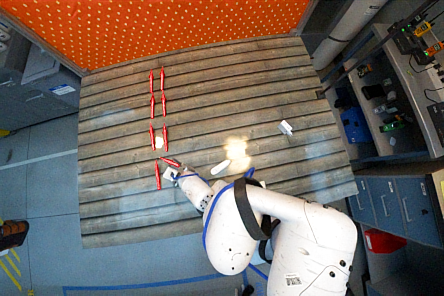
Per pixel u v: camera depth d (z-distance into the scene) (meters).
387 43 0.796
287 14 0.773
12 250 1.303
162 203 0.702
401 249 1.158
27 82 0.845
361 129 1.226
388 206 0.931
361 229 1.224
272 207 0.158
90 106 0.812
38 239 1.340
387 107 0.963
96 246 0.658
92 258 1.316
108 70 0.861
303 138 0.762
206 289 1.268
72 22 0.567
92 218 0.686
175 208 0.697
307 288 0.113
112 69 0.862
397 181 0.853
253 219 0.170
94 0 0.516
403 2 0.873
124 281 1.276
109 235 0.670
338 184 0.712
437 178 0.621
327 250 0.117
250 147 0.755
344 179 0.717
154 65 0.861
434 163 0.833
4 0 0.409
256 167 0.734
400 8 0.906
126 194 0.711
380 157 1.019
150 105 0.807
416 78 0.745
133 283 1.274
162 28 0.728
